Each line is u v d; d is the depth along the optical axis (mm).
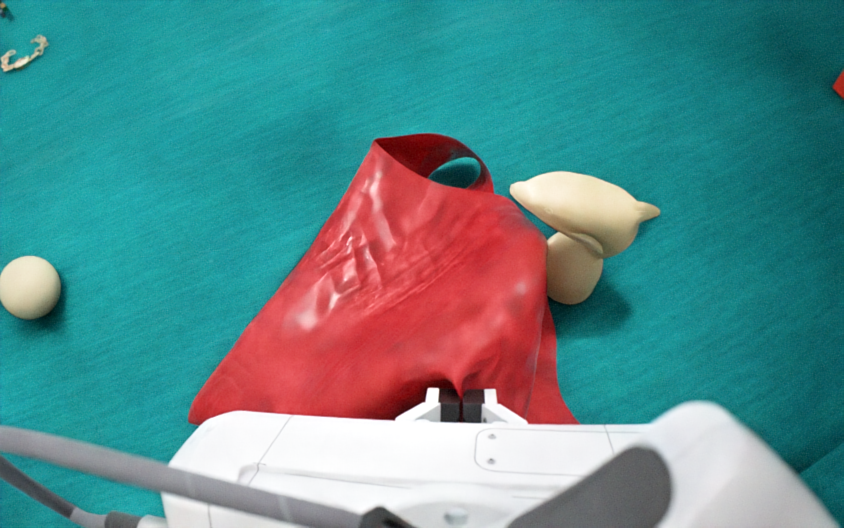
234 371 348
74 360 441
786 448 235
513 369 238
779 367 259
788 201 307
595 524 64
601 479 69
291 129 505
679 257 321
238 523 144
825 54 352
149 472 97
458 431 177
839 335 249
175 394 395
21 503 384
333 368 296
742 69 378
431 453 168
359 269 365
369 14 569
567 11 482
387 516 96
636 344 305
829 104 328
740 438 52
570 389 307
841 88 322
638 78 411
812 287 272
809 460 225
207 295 434
